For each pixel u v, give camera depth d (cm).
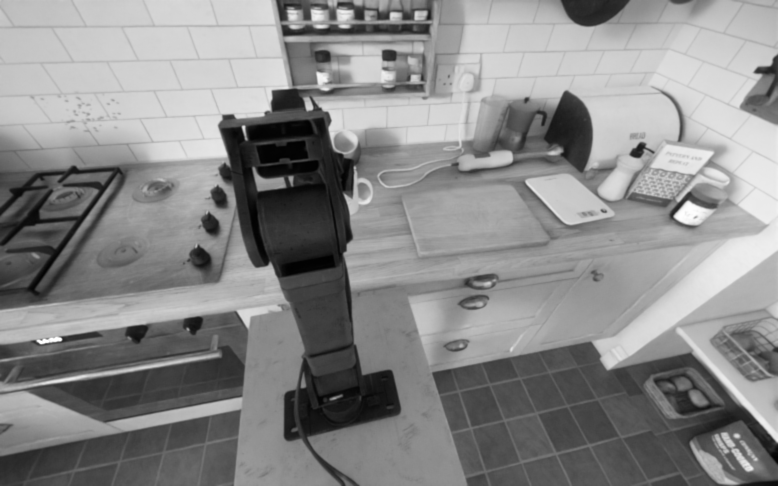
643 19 99.2
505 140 112.4
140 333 69.7
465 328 108.6
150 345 77.4
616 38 101.9
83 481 115.3
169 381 108.1
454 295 89.8
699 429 134.3
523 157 104.1
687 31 102.1
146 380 108.1
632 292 115.5
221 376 109.9
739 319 124.2
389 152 109.7
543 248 79.3
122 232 77.4
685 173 84.9
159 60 82.2
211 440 125.6
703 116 100.6
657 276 109.7
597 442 129.8
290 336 60.3
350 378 42.2
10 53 75.4
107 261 70.5
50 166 95.8
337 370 40.5
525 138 111.5
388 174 100.2
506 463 123.5
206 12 77.1
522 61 101.2
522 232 80.2
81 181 91.3
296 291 28.9
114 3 72.8
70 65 79.3
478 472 121.3
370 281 70.4
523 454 125.9
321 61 84.9
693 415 130.4
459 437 129.3
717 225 87.9
